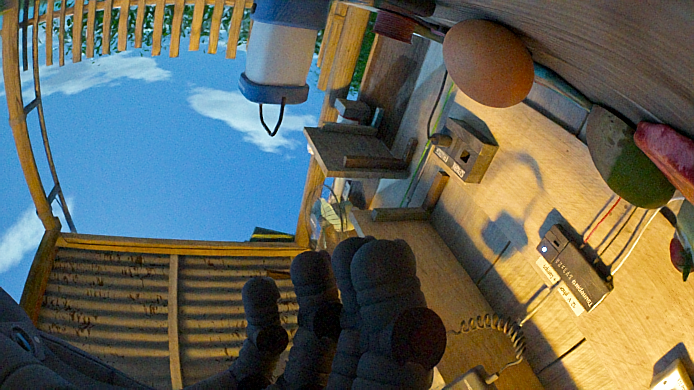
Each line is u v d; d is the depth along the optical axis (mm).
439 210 753
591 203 366
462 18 147
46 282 828
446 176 695
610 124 144
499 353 486
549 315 454
